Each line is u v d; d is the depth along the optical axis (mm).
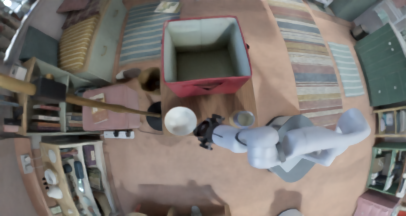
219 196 1106
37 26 515
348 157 1151
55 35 775
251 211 1076
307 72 1291
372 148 1157
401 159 615
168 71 509
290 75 1285
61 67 778
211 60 716
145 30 1339
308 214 1044
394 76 744
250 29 1359
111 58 1207
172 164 1150
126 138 1177
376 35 862
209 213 1073
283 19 1396
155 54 1291
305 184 1115
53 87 213
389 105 1058
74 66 785
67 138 994
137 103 1084
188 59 721
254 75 1278
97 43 955
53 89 213
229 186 1123
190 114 680
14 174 237
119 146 1163
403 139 707
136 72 1226
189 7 1402
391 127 993
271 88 1261
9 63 325
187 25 513
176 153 1166
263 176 1137
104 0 857
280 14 1409
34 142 582
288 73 1288
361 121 264
